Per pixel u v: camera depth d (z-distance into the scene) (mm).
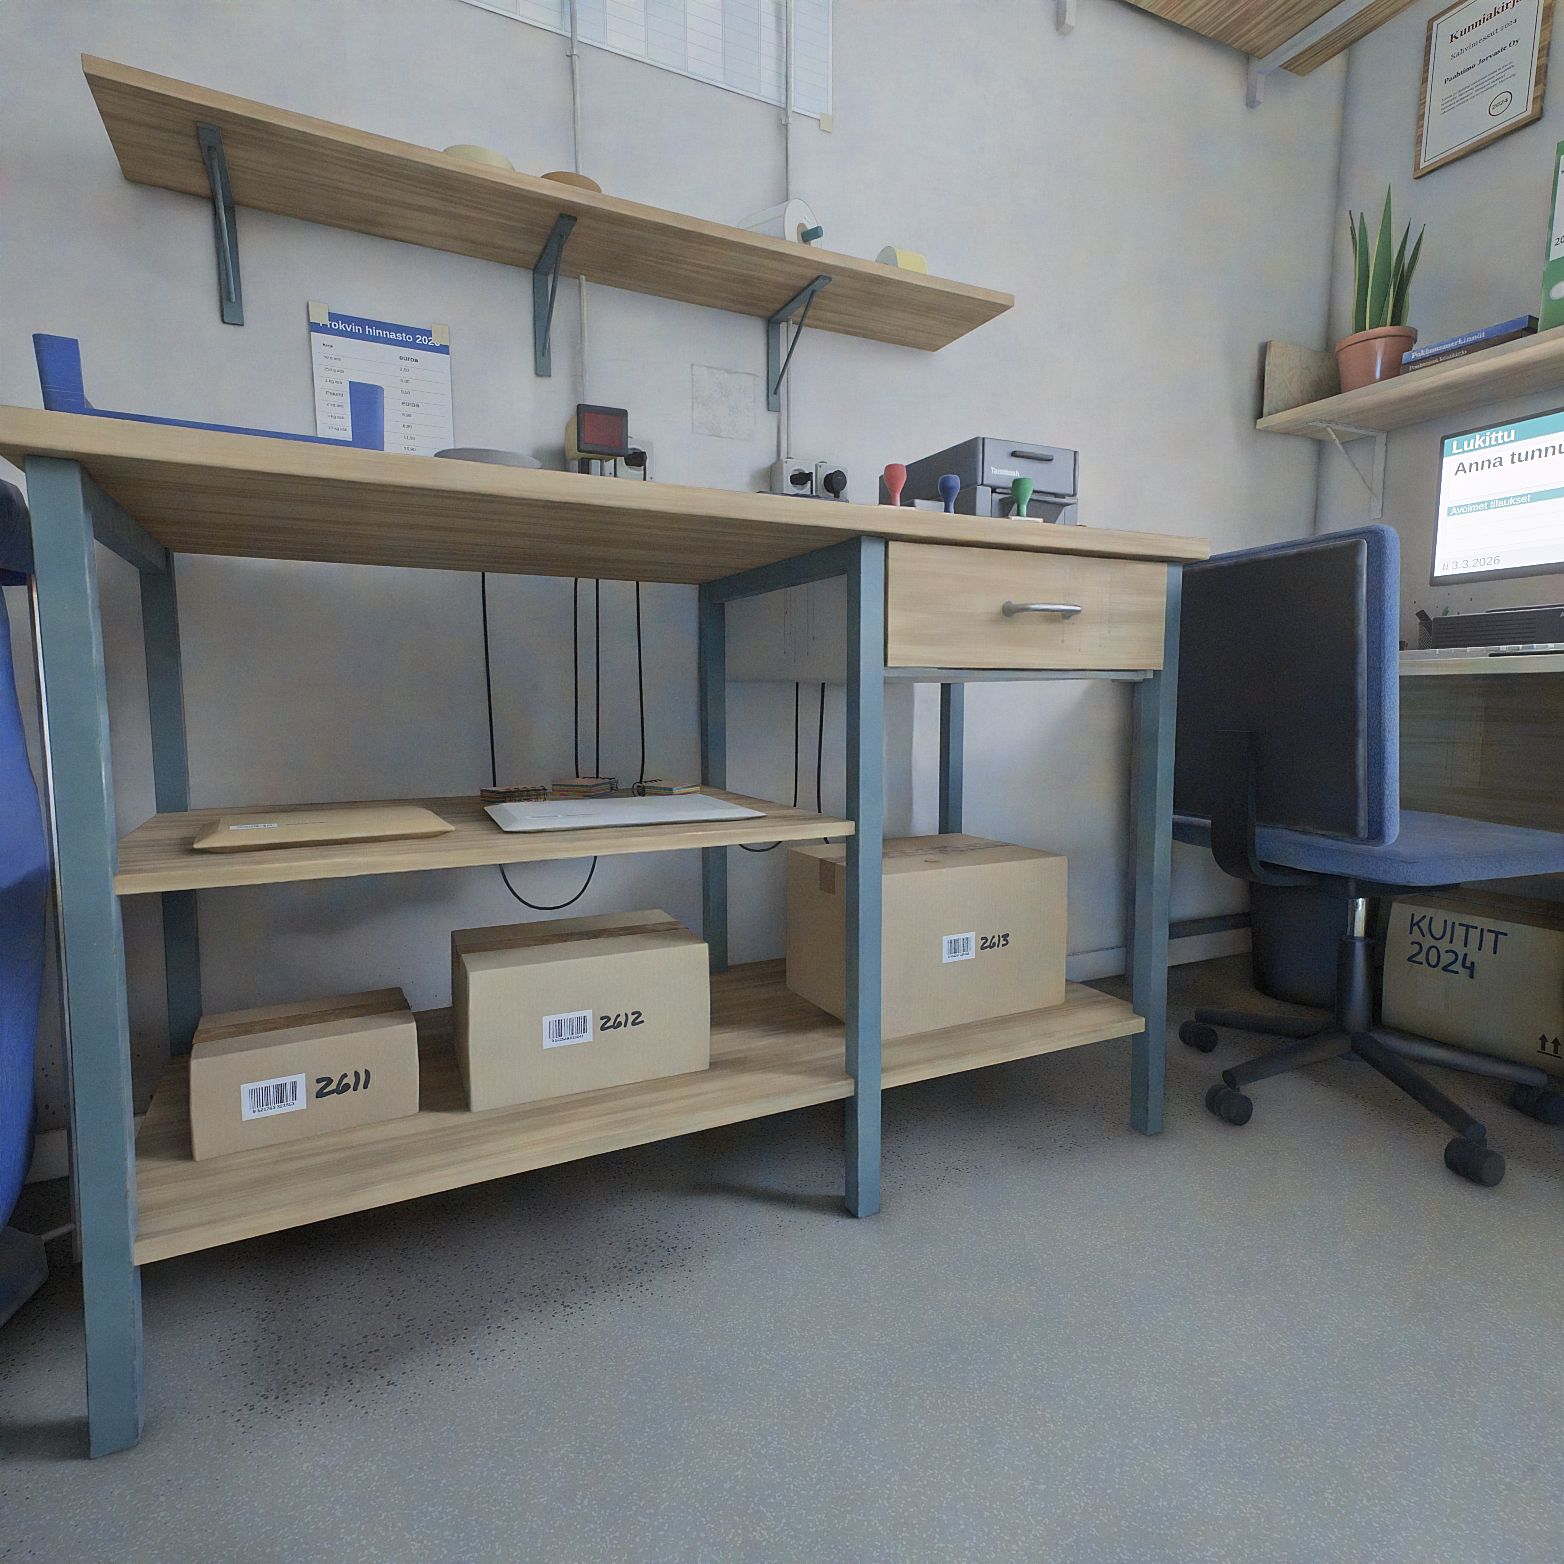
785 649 1399
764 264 1493
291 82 1358
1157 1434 867
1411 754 2144
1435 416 2152
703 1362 953
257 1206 914
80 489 789
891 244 1810
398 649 1474
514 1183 1297
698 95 1619
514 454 956
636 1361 955
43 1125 1326
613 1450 847
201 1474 833
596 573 1479
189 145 1199
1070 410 2041
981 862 1409
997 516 1465
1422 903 1880
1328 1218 1219
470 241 1426
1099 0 1982
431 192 1292
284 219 1365
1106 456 2098
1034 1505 792
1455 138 2112
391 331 1433
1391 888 1448
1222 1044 1808
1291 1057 1508
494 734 1550
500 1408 897
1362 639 1232
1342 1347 984
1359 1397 917
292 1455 850
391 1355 970
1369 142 2289
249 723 1393
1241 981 2202
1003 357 1950
